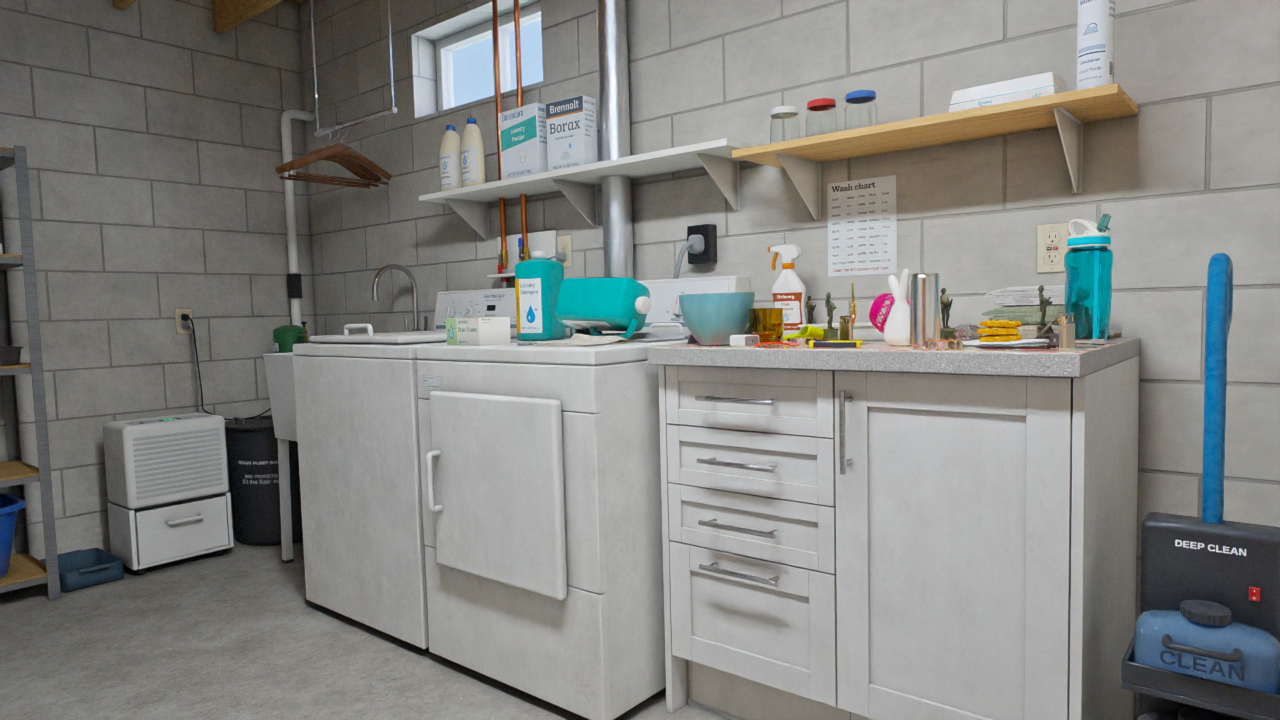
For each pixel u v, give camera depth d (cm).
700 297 182.6
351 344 248.1
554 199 292.9
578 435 184.7
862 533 161.4
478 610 213.3
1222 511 132.8
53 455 325.2
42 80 319.4
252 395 386.3
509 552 198.1
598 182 274.0
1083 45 161.5
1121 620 167.5
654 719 194.5
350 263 384.1
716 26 243.4
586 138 258.2
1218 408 131.3
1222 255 131.9
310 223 405.5
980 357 140.5
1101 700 152.0
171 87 355.7
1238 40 163.6
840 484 163.8
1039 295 160.7
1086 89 159.4
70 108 326.9
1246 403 166.9
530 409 189.6
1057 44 184.7
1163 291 174.9
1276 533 127.0
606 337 203.0
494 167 312.8
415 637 233.3
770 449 173.9
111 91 337.9
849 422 161.6
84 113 330.7
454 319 221.7
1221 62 165.7
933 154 204.5
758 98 235.8
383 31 353.9
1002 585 145.4
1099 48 159.6
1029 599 141.9
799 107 227.5
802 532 171.1
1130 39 175.6
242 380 382.5
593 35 275.3
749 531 173.6
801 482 170.4
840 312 223.8
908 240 210.1
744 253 242.5
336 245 391.1
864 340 186.3
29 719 202.4
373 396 238.8
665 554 194.9
